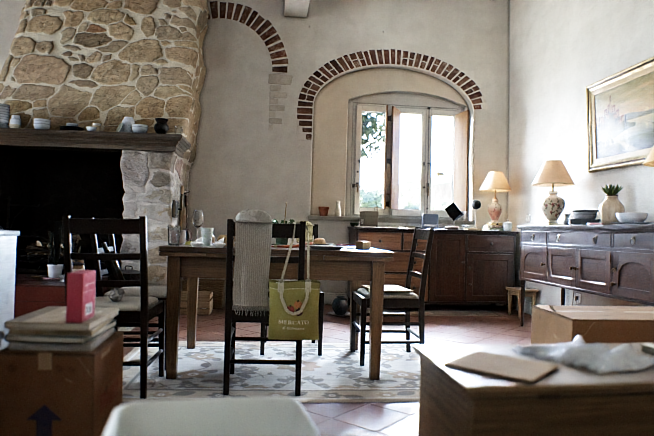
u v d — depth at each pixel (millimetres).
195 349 3795
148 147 5028
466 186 6476
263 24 6411
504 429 1264
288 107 6421
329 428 2378
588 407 1289
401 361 3632
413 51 6608
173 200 5275
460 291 6019
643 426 1304
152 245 5187
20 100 5227
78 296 1887
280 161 6394
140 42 5527
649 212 4107
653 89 4033
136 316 2694
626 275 3629
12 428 1823
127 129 5040
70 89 5318
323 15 6498
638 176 4249
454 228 6123
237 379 3079
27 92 5257
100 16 5534
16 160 5390
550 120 5682
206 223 6281
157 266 5184
